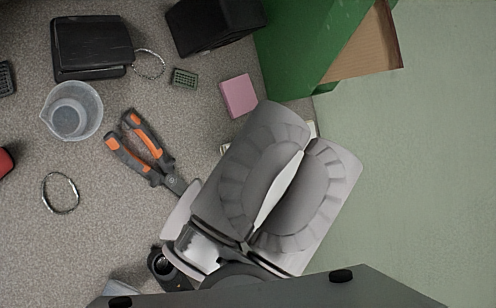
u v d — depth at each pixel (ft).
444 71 1.731
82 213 1.345
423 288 2.298
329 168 0.632
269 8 1.925
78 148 1.339
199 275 0.576
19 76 1.128
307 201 0.629
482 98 1.600
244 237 0.639
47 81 1.225
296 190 0.654
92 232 1.375
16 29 1.094
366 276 0.227
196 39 1.529
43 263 1.195
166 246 0.612
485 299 1.879
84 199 1.355
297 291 0.220
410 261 2.334
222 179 0.614
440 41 1.683
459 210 1.917
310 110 2.549
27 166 1.168
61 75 1.228
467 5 1.470
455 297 2.082
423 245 2.207
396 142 2.150
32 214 1.177
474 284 1.934
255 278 0.403
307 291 0.217
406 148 2.104
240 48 2.038
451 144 1.844
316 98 2.555
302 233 0.612
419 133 1.996
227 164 0.623
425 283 2.272
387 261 2.509
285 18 1.864
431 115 1.892
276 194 2.160
